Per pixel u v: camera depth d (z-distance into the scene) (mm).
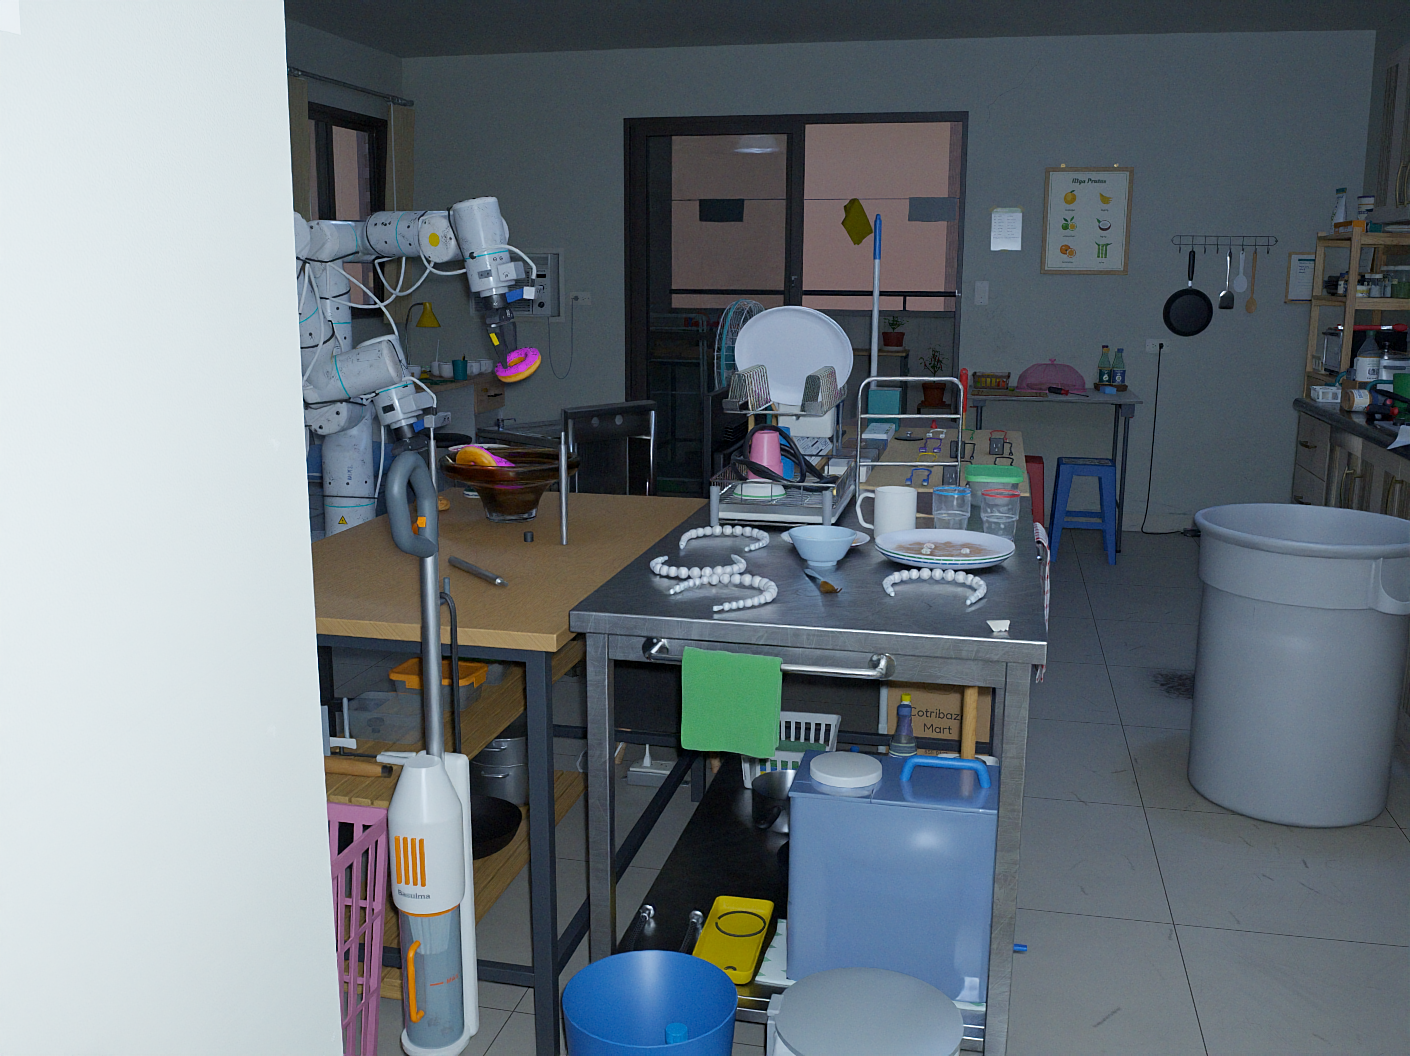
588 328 6992
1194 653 4427
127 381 613
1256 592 2965
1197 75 6066
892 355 8001
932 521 2604
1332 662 2917
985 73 6282
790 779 2759
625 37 6321
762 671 1820
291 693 775
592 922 2028
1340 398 4496
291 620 772
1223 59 6026
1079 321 6407
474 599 2128
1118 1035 2195
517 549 2510
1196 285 6249
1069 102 6220
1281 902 2661
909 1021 1696
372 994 2023
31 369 550
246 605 723
